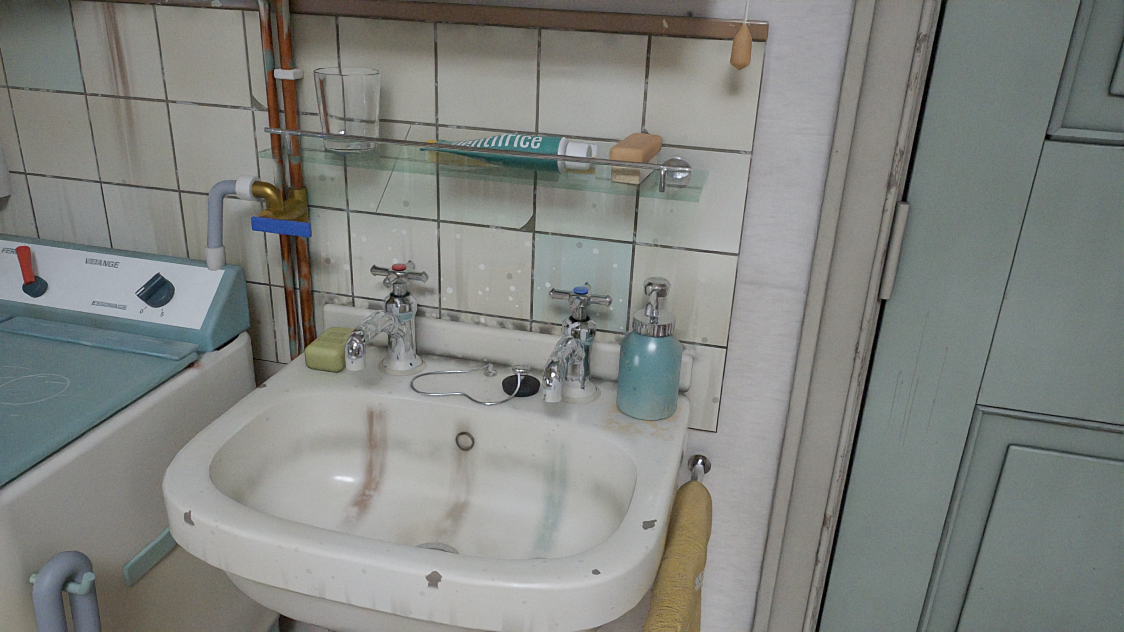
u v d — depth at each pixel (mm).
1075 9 740
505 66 876
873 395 915
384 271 943
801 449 945
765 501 995
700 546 826
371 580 670
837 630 1036
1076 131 778
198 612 937
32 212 1099
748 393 950
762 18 805
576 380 921
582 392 925
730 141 848
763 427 961
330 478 944
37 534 700
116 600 804
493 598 653
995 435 910
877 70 785
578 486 889
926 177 821
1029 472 908
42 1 982
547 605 654
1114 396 853
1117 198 787
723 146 851
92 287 957
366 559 668
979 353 870
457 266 974
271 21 921
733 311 919
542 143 804
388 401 925
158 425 830
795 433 931
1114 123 775
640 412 885
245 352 960
